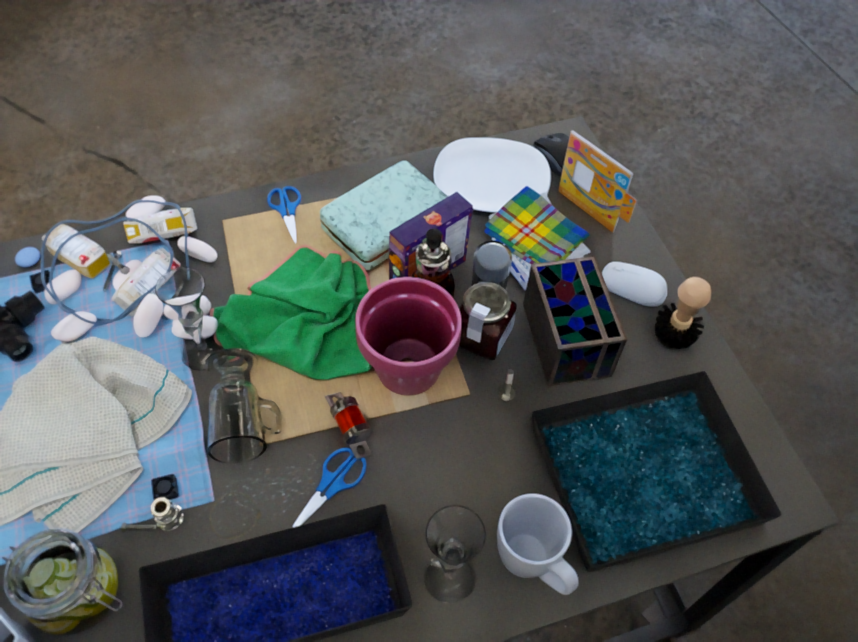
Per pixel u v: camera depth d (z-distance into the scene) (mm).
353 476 1039
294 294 1168
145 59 2624
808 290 2104
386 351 1130
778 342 2007
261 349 1120
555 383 1115
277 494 1023
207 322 1131
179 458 1040
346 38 2700
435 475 1041
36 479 1010
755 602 1634
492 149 1381
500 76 2594
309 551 970
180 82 2558
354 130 2437
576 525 1000
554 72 2610
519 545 982
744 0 2864
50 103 2493
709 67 2638
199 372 1126
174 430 1073
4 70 2585
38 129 2424
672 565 976
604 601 950
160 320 1175
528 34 2727
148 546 981
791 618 1616
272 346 1123
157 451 1045
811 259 2166
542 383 1123
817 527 1006
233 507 1012
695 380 1102
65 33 2701
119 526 994
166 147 2384
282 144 2397
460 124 2458
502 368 1137
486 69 2614
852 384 1938
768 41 2726
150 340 1155
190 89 2538
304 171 2333
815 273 2138
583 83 2580
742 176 2346
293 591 941
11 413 1057
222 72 2589
